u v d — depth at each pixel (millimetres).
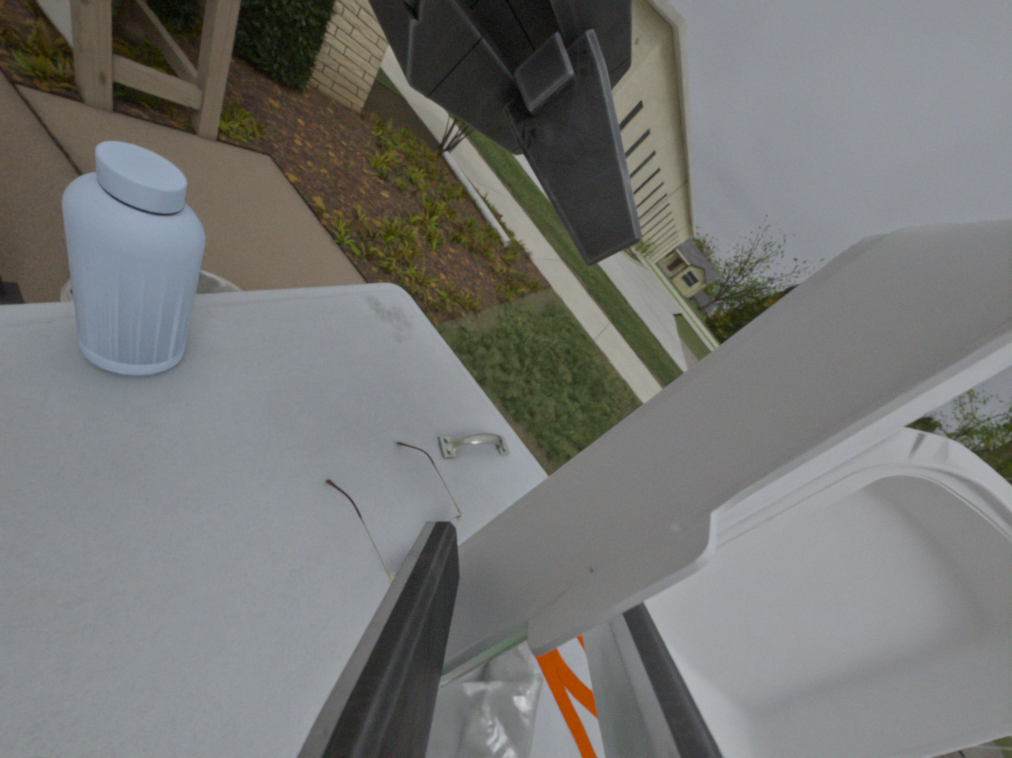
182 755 221
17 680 197
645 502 68
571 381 3008
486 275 2969
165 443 301
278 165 1784
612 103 95
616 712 51
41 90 1127
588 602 51
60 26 1146
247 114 1831
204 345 368
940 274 54
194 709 234
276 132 1929
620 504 72
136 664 228
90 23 1067
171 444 303
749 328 76
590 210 107
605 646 57
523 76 93
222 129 1604
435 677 65
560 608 56
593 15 87
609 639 54
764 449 58
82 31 1071
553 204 112
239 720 245
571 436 2421
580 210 108
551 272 4772
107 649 223
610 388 3607
